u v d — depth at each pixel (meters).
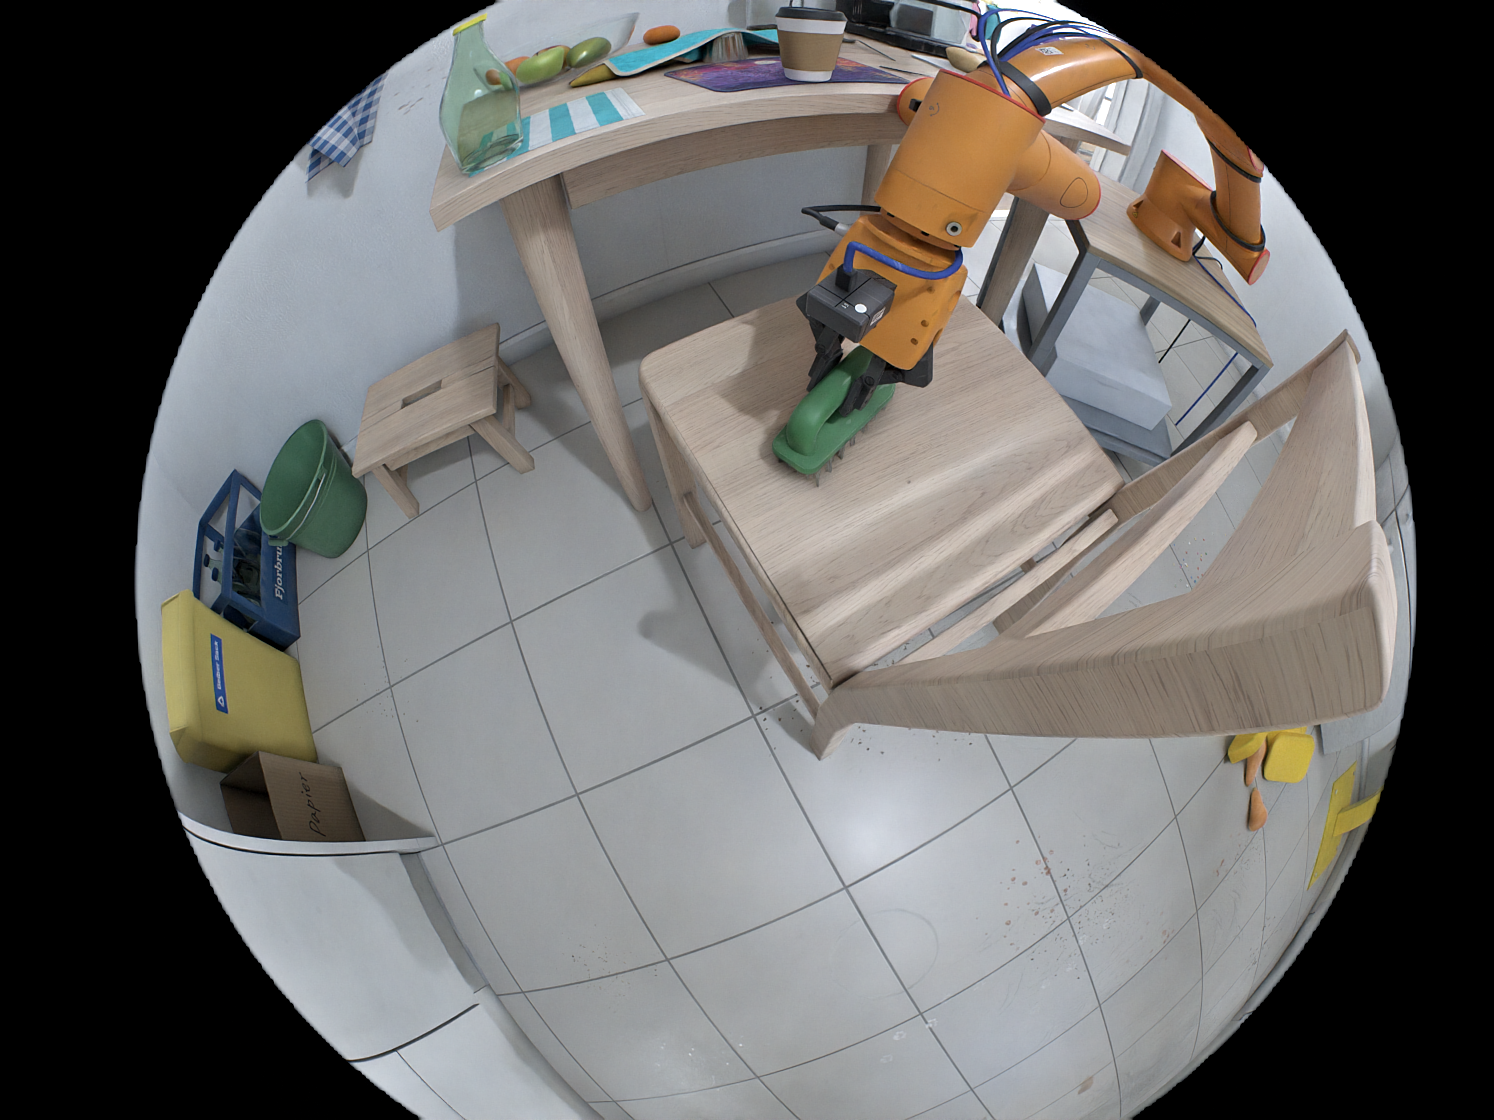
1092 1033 0.628
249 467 0.737
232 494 0.647
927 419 0.534
